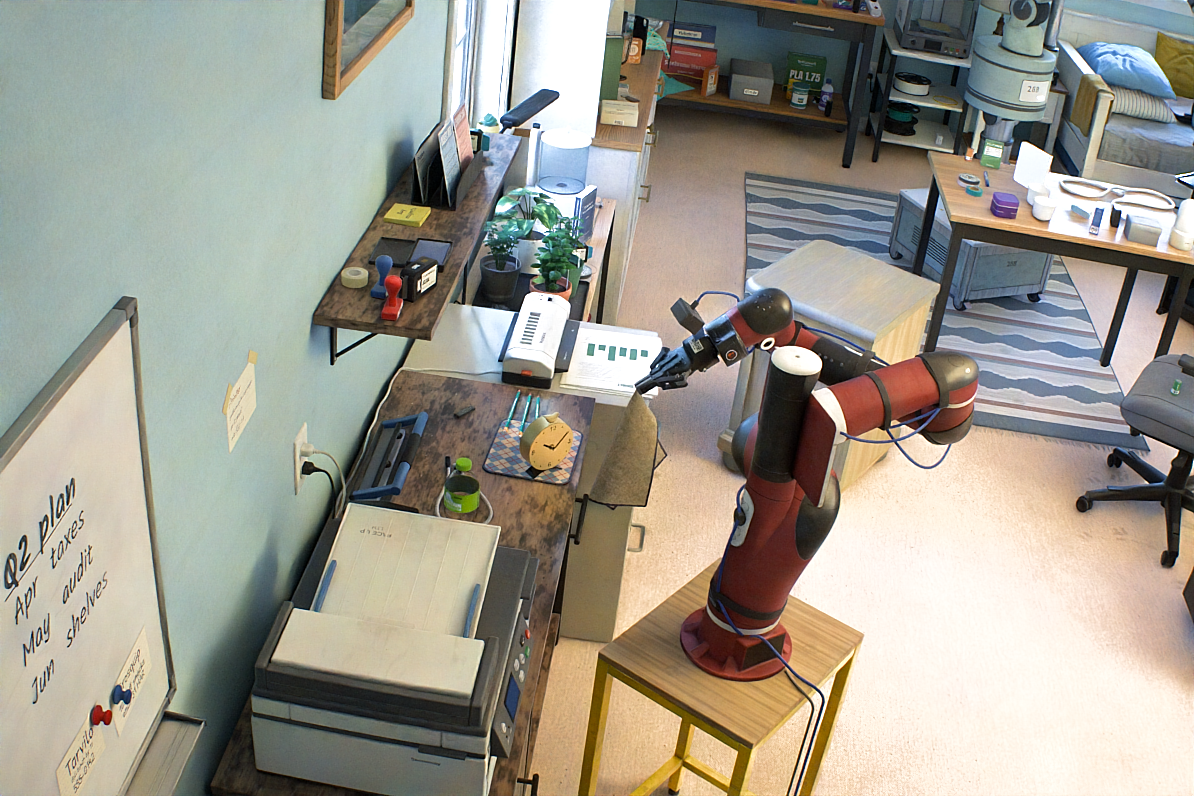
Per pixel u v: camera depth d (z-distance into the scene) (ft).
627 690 10.709
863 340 12.074
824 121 21.845
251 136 5.864
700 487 13.351
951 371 8.050
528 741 8.613
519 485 8.853
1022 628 11.853
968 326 17.155
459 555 6.891
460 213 8.857
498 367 10.285
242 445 6.455
